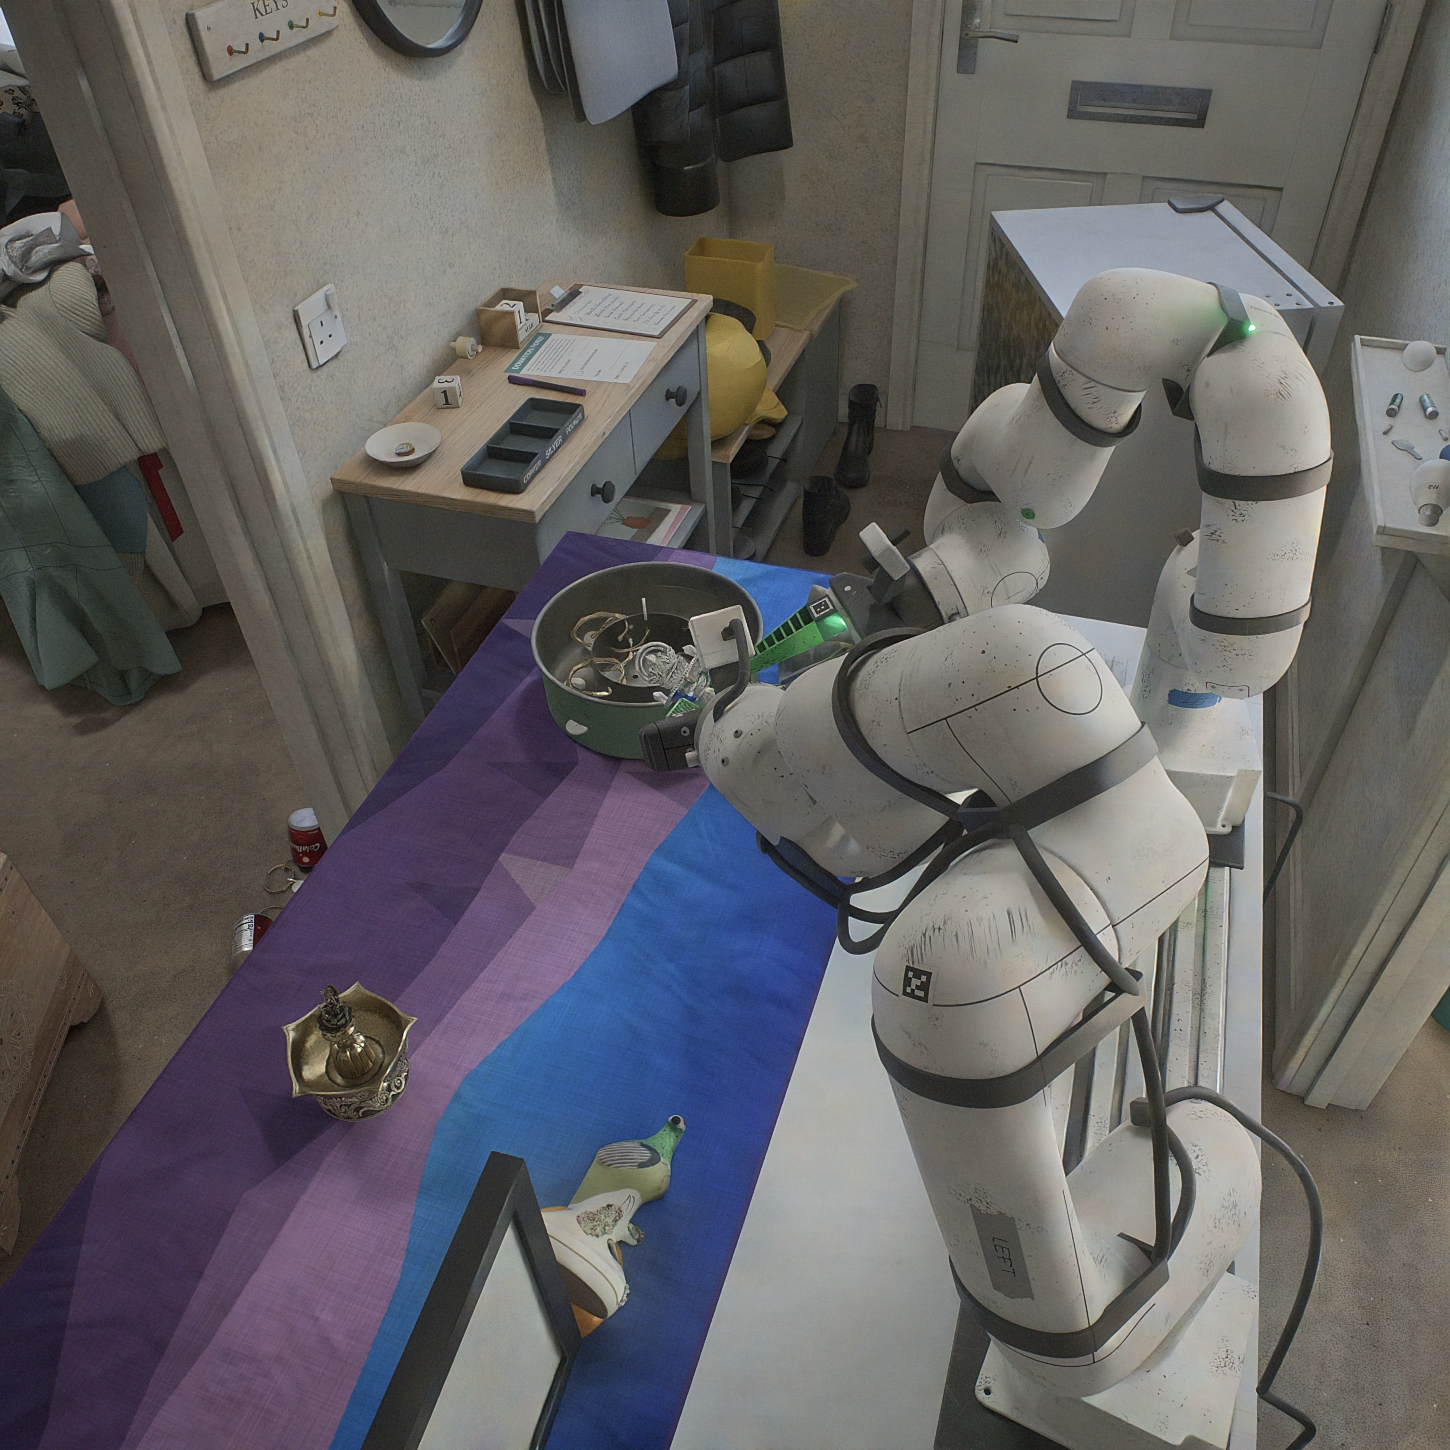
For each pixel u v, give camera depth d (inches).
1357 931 59.95
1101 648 54.00
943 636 20.64
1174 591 37.69
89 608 93.17
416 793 48.53
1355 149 97.60
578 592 53.40
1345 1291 61.30
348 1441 30.90
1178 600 37.25
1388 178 94.13
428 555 67.15
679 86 86.70
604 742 49.07
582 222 89.09
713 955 42.12
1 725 97.95
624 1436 30.82
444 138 69.71
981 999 17.69
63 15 46.09
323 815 79.68
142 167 49.82
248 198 55.46
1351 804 68.65
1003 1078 17.78
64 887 84.68
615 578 54.15
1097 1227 21.64
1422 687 59.80
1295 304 71.92
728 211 119.49
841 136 111.20
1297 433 29.52
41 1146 69.77
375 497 65.47
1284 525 31.09
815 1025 39.92
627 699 50.11
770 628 55.79
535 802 47.94
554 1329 30.25
